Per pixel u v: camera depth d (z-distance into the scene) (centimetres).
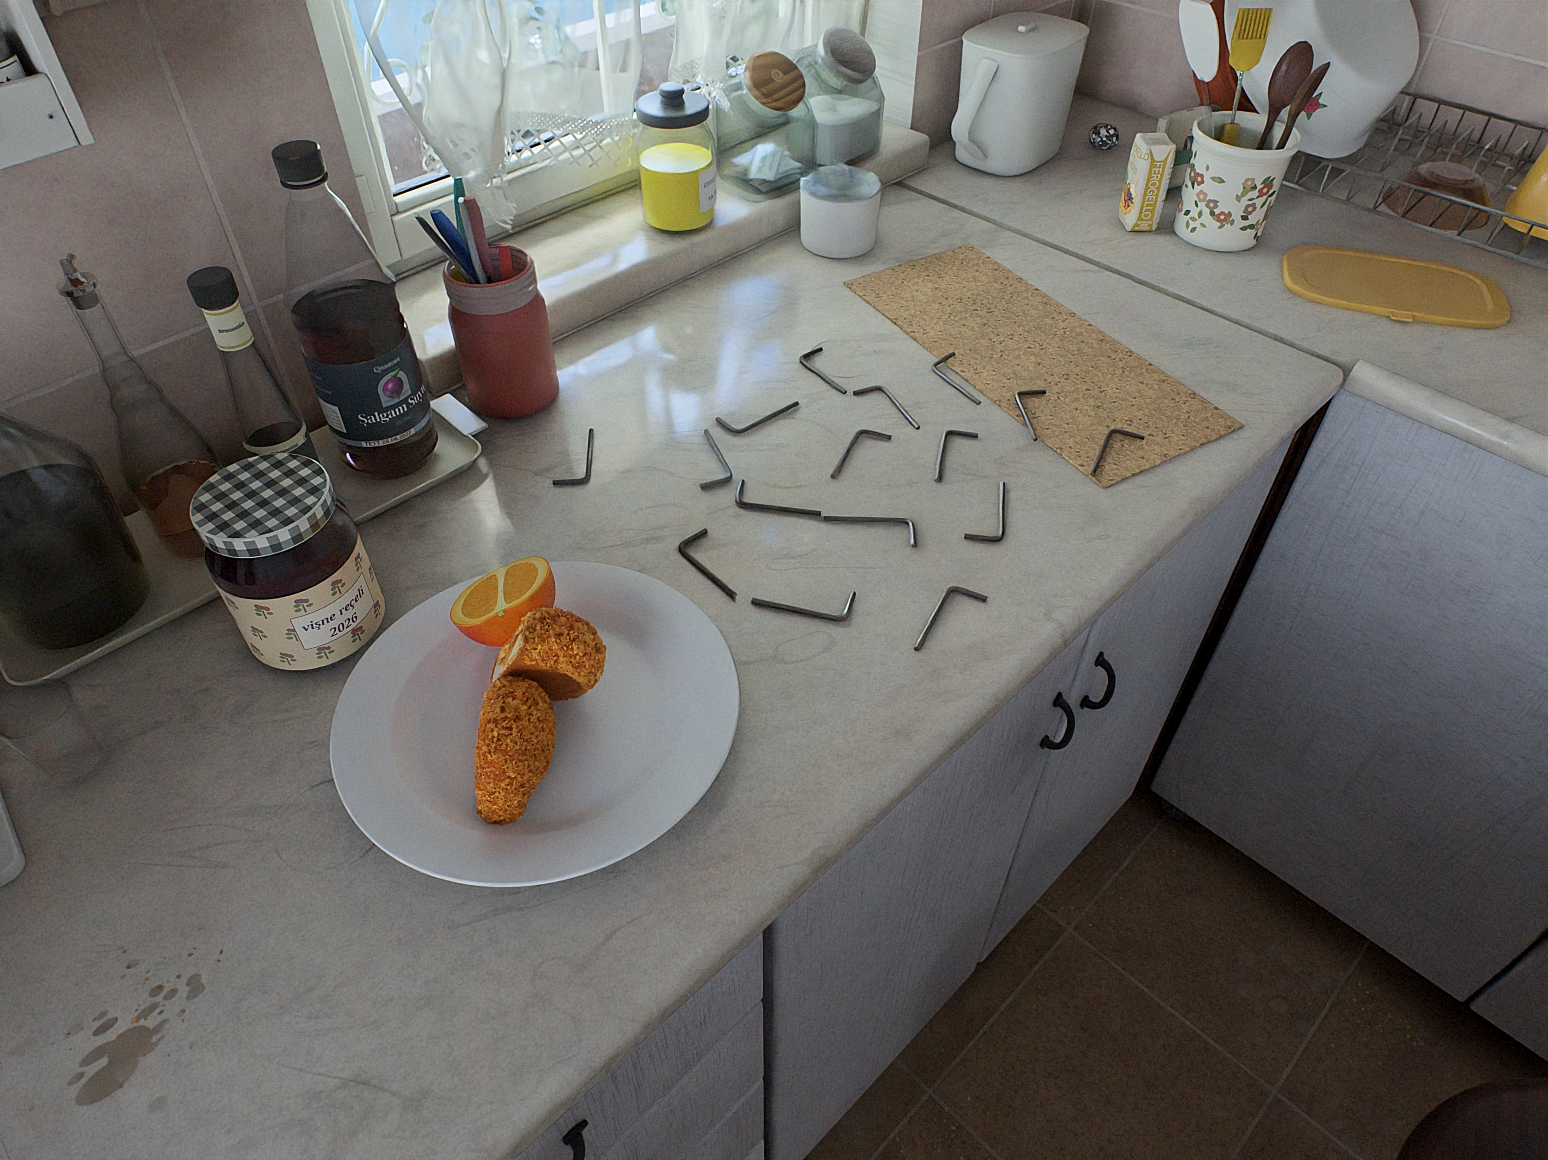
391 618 76.8
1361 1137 133.1
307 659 71.3
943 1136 133.8
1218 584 121.5
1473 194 128.2
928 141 130.5
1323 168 133.3
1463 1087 137.3
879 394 97.0
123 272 75.2
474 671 72.2
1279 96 111.3
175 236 76.5
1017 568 80.5
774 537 83.0
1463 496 102.4
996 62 121.1
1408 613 113.2
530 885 61.4
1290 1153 131.9
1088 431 92.5
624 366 100.4
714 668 70.4
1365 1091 137.2
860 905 83.2
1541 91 126.7
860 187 117.1
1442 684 114.5
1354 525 112.7
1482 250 117.7
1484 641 108.4
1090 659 95.5
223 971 57.6
